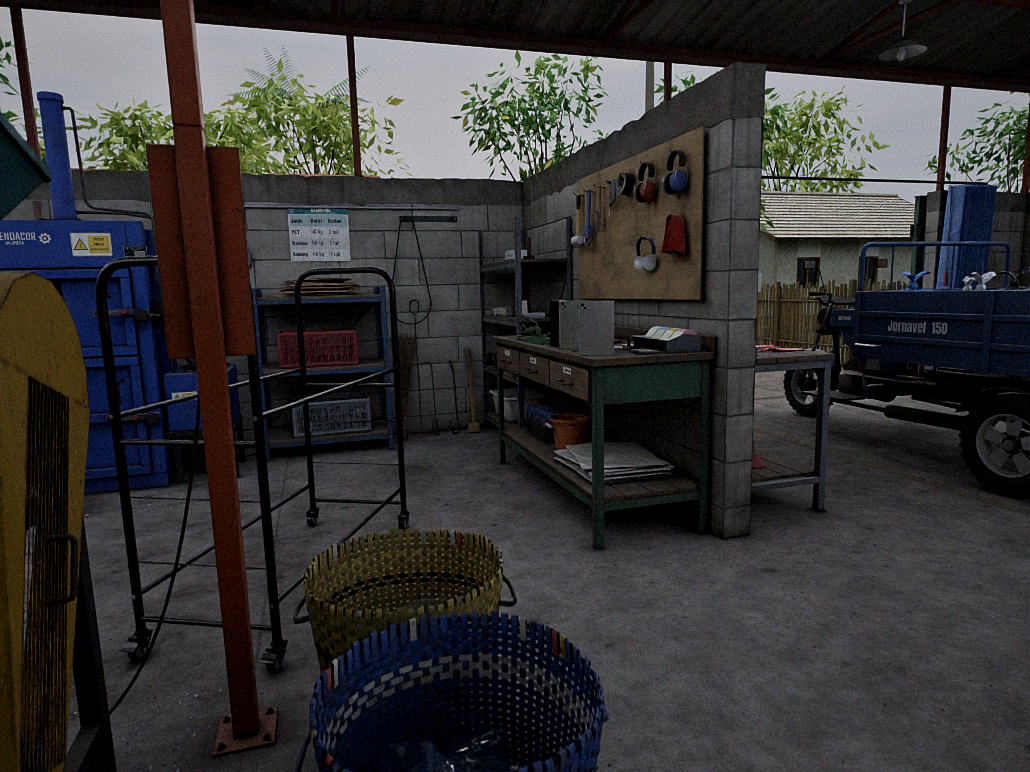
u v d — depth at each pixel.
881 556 2.700
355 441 5.062
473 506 3.460
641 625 2.198
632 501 2.865
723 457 2.870
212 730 1.721
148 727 1.739
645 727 1.689
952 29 5.846
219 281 1.568
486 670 1.352
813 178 5.959
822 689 1.827
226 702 1.838
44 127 3.731
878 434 4.848
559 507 3.409
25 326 1.033
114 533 3.196
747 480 2.914
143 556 2.900
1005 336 3.315
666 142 3.080
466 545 1.797
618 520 3.196
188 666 2.023
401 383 5.079
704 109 2.828
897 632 2.113
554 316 3.293
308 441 3.179
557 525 3.150
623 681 1.888
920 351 3.789
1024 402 3.282
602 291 3.875
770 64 5.812
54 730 1.074
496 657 1.348
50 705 1.086
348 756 1.201
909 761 1.545
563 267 4.544
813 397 5.539
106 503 3.673
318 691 1.092
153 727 1.739
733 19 5.452
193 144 1.459
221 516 1.587
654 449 3.465
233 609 1.627
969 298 3.484
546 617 2.268
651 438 3.489
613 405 3.916
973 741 1.607
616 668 1.954
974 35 5.992
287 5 4.807
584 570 2.639
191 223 1.480
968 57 6.425
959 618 2.191
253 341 1.609
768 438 4.811
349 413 4.725
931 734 1.635
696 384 2.877
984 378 4.394
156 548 2.989
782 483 3.159
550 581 2.547
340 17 4.941
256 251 4.767
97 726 1.443
